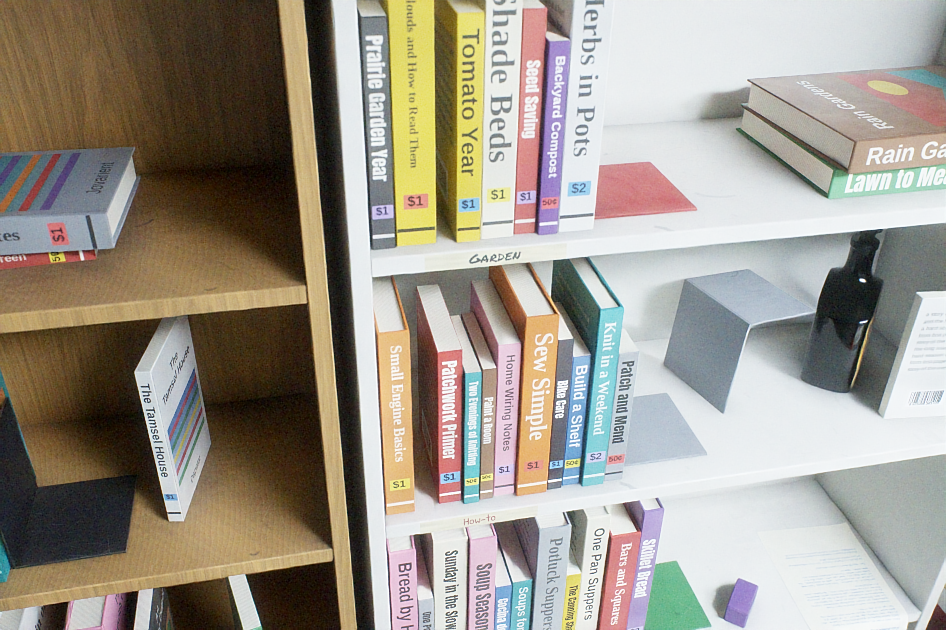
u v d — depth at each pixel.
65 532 0.938
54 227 0.749
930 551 1.208
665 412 1.095
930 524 1.203
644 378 1.161
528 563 1.079
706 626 1.210
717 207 0.860
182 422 0.953
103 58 0.891
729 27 1.021
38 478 1.012
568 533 1.019
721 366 1.088
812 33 1.048
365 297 0.776
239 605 1.011
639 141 1.008
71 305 0.727
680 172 0.933
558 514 1.033
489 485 0.956
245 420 1.106
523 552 1.093
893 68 1.041
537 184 0.783
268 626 1.227
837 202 0.874
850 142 0.849
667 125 1.054
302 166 0.701
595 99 0.748
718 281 1.130
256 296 0.754
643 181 0.903
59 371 1.063
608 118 1.048
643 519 1.040
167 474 0.921
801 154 0.923
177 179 0.947
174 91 0.923
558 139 0.757
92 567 0.902
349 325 0.867
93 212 0.751
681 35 1.013
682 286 1.202
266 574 1.305
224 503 0.982
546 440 0.936
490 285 0.964
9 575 0.892
